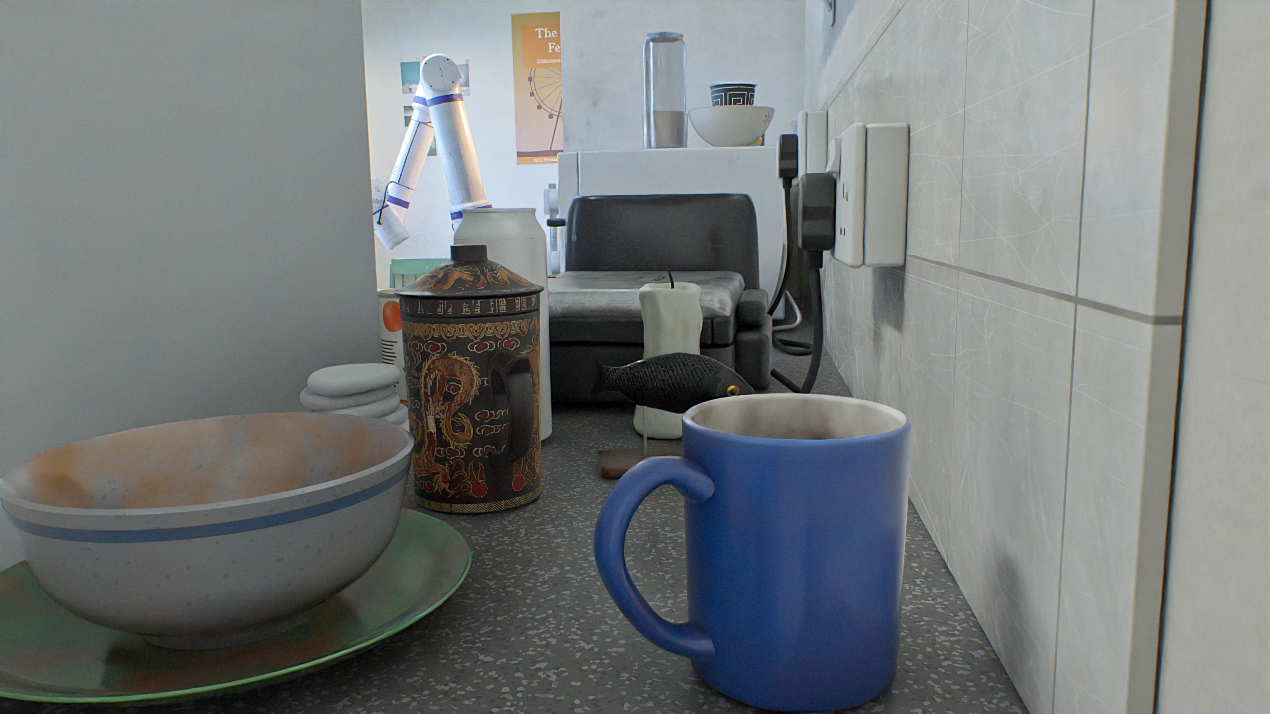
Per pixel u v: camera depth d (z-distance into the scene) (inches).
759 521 11.55
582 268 44.04
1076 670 10.19
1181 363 8.41
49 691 11.77
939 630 14.36
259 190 27.80
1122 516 8.95
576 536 18.80
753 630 11.84
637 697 12.49
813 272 25.73
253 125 27.45
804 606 11.59
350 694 12.68
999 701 12.26
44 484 14.36
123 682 12.40
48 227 19.53
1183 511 8.36
